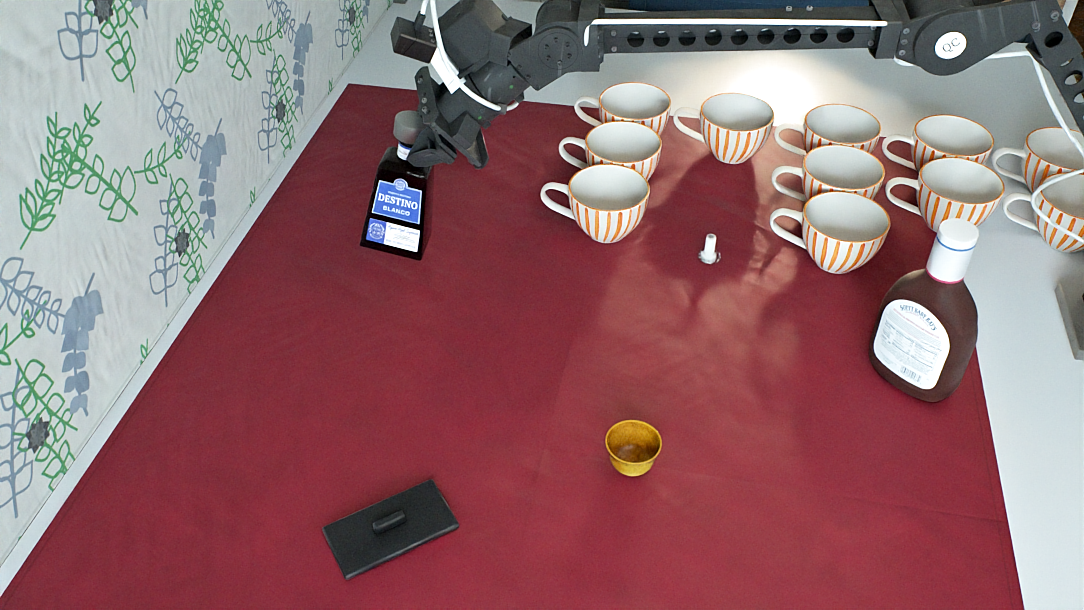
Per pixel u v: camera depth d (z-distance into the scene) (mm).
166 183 1219
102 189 1090
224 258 1367
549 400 1165
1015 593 970
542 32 998
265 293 1311
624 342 1236
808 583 980
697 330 1252
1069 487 1066
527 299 1298
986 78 1720
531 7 1940
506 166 1528
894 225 1410
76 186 1044
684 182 1493
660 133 1527
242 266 1353
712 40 1032
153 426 1139
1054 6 922
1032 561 998
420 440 1120
